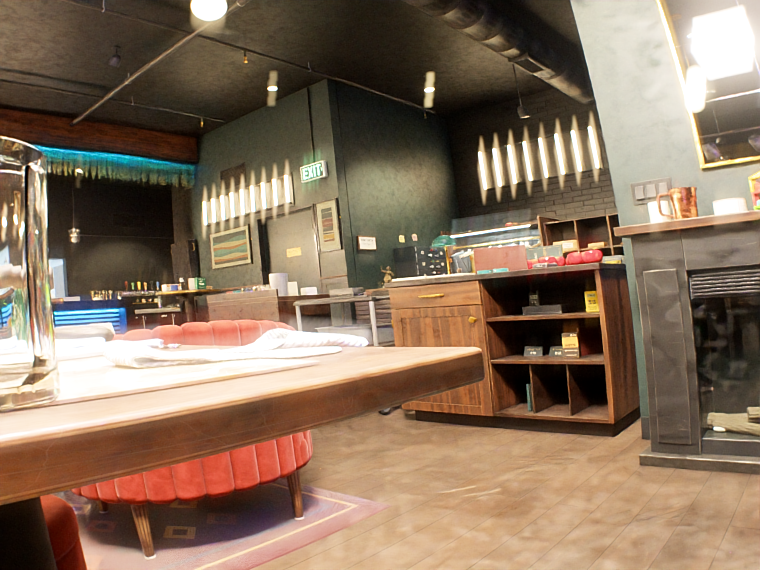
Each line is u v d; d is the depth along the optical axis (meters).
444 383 0.384
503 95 5.983
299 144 5.493
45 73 4.380
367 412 0.326
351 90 5.471
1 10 3.284
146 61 4.432
